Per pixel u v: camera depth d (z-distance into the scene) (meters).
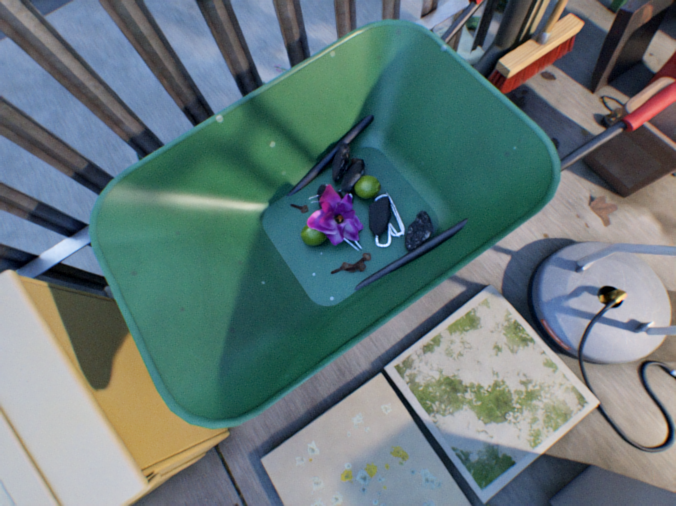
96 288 1.171
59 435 0.641
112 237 0.701
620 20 1.123
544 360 1.033
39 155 0.717
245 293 0.780
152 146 0.863
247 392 0.612
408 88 0.846
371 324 0.589
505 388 1.019
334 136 0.925
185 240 0.787
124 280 0.661
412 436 1.004
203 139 0.756
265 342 0.725
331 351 0.583
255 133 0.808
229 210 0.885
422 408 1.024
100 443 0.643
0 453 0.626
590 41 1.407
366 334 0.579
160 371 0.596
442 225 0.870
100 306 0.881
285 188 0.938
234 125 0.771
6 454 0.626
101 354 0.774
